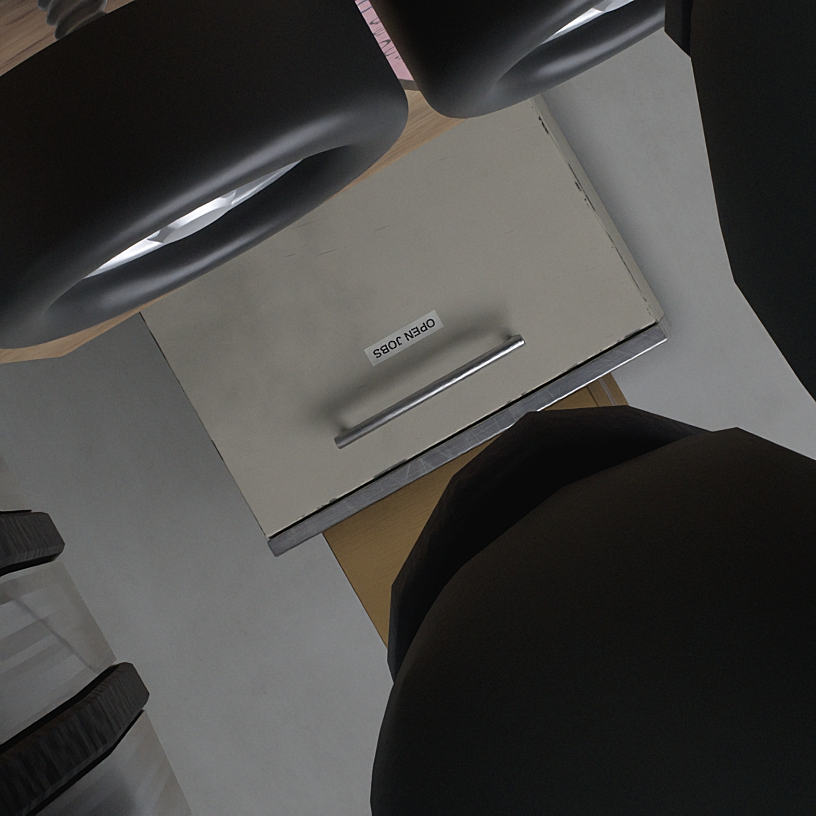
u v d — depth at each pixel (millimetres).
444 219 1956
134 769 58
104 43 202
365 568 2054
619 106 2530
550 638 56
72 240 205
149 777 60
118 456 2663
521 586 58
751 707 53
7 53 280
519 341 1916
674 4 50
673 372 2545
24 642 54
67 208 204
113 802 54
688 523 57
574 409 68
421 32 231
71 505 2678
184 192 203
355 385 1982
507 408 1962
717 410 2541
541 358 1953
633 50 2522
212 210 229
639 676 54
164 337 2007
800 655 53
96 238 204
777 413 2530
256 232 253
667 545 56
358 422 1985
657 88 2521
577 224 1938
